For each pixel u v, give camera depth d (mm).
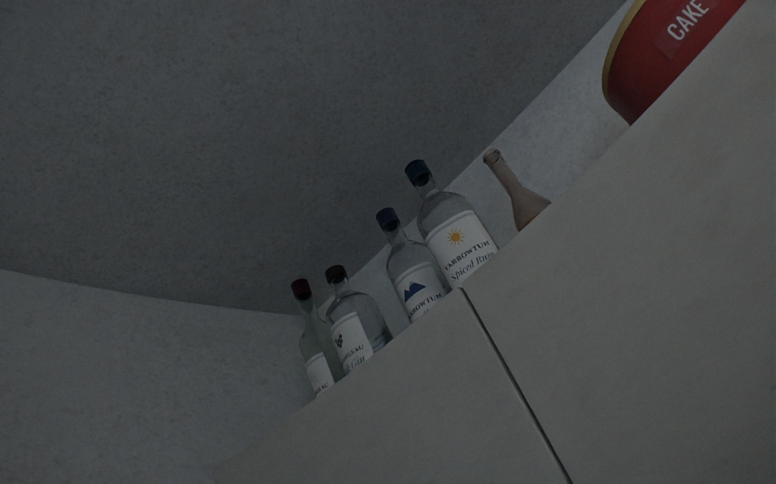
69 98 546
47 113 547
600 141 738
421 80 722
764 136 320
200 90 605
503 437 390
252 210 775
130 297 800
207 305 899
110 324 736
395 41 661
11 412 532
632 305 356
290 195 783
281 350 932
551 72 813
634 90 491
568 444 351
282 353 928
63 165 600
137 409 658
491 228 826
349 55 650
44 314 669
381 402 487
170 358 763
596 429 341
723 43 360
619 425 330
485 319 441
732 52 353
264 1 560
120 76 554
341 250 929
